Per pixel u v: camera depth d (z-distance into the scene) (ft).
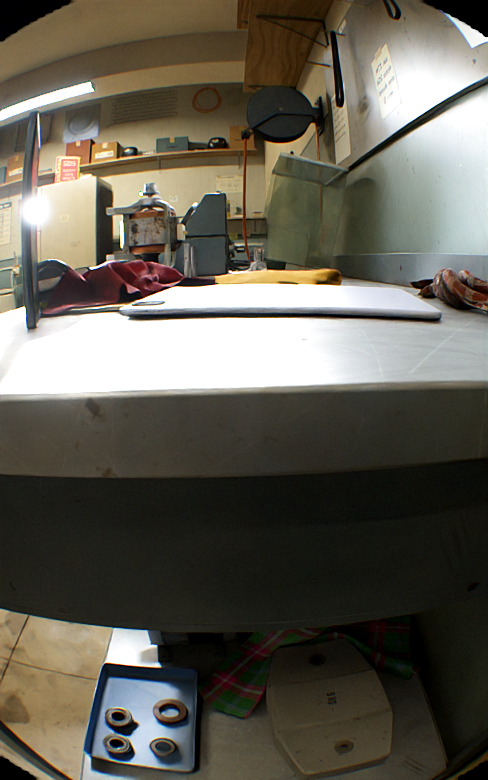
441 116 1.993
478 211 1.896
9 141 14.208
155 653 2.602
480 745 1.030
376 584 0.984
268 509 0.912
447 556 0.973
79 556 0.939
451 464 0.900
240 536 0.929
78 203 12.069
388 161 3.078
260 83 6.608
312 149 6.105
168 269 1.906
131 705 2.092
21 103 9.739
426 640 2.558
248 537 0.930
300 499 0.908
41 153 14.581
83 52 9.218
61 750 1.959
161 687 2.280
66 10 5.189
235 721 2.032
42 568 0.951
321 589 0.980
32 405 0.507
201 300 1.258
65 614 0.997
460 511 0.936
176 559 0.943
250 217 15.246
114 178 15.178
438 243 2.462
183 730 1.929
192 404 0.513
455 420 0.528
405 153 2.702
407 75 2.144
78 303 1.620
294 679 2.187
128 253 2.830
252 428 0.523
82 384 0.540
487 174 1.706
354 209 4.277
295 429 0.524
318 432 0.526
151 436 0.522
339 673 2.201
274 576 0.963
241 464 0.535
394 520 0.933
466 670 1.878
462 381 0.522
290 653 2.409
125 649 2.612
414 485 0.910
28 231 1.061
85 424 0.516
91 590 0.969
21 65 8.411
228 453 0.530
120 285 1.491
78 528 0.917
